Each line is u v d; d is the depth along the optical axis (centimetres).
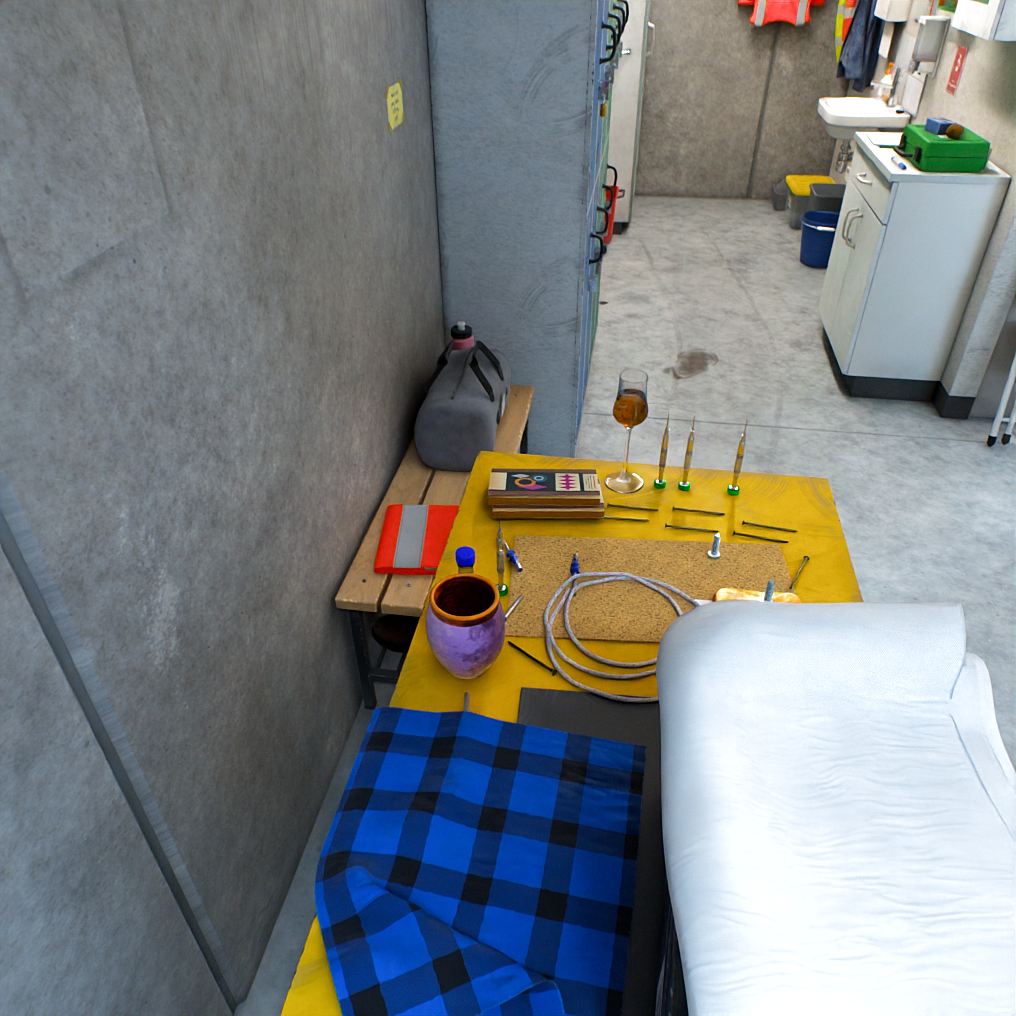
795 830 58.5
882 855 57.1
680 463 299.1
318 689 175.9
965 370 311.3
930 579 245.3
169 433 108.9
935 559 252.9
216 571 125.4
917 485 285.7
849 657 66.0
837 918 53.3
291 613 157.0
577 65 212.1
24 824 87.6
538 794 86.4
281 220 137.2
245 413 130.4
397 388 216.2
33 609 87.9
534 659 102.4
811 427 319.0
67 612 91.7
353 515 189.1
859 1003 48.6
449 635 93.6
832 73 523.5
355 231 173.5
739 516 127.0
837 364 363.4
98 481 94.9
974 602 236.9
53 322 85.2
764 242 500.4
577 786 87.1
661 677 68.1
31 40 78.7
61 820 93.7
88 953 101.2
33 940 90.7
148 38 96.9
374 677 199.7
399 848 81.4
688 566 116.9
